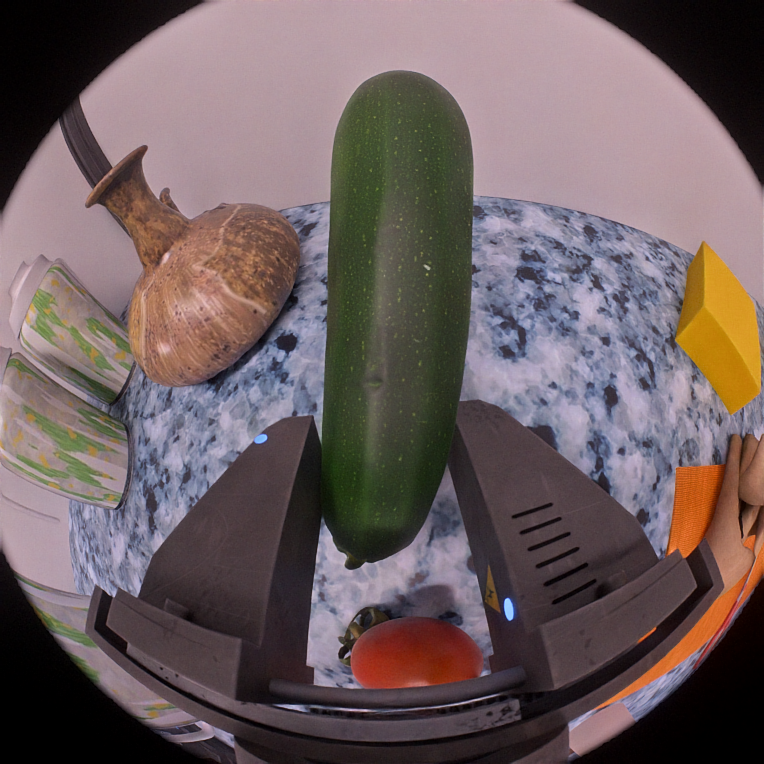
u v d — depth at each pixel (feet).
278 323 0.787
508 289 0.686
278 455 0.246
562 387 0.558
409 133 0.193
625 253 0.670
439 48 0.362
